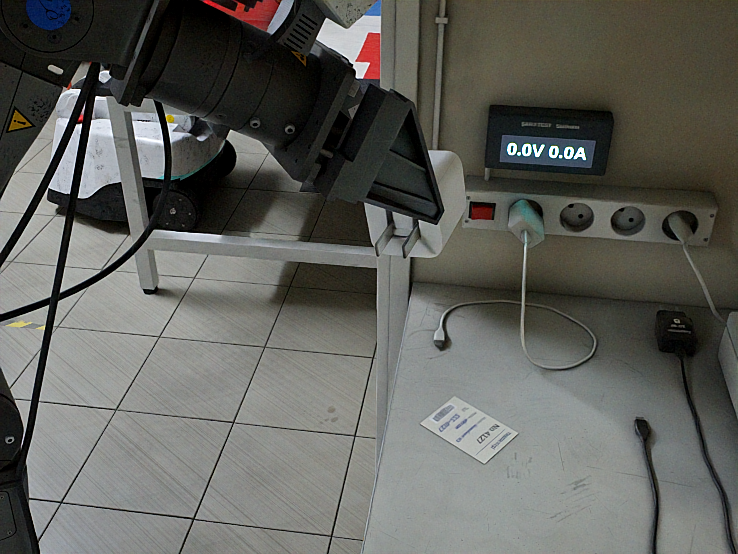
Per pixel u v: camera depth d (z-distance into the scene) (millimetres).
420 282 1109
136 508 2000
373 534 762
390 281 1109
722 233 1010
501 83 948
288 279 2832
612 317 1045
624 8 883
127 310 2677
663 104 933
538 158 958
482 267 1087
